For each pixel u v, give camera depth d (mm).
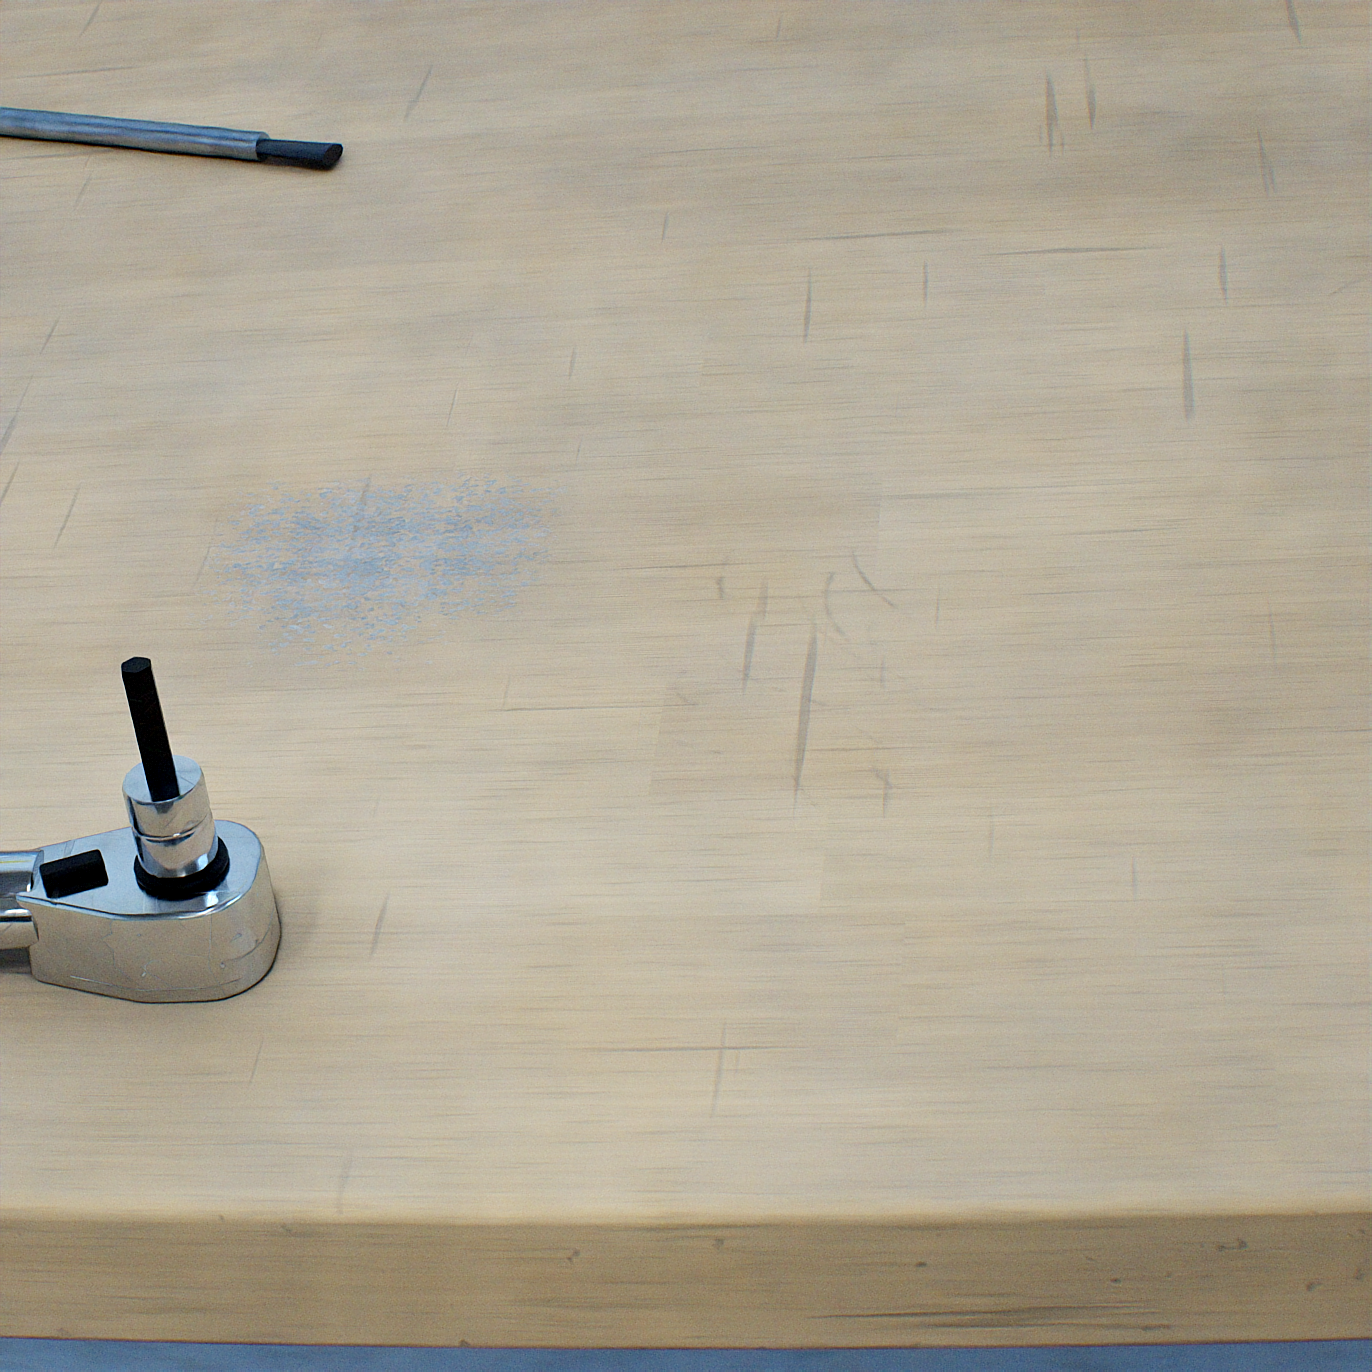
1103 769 709
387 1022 685
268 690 793
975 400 843
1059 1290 615
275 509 860
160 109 1082
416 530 839
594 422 868
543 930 700
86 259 1000
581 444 860
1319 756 697
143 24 1144
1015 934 670
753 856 707
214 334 946
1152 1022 640
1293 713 711
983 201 930
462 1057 672
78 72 1119
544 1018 677
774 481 829
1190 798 694
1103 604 759
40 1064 695
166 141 1047
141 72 1110
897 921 681
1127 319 863
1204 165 926
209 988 699
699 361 884
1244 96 957
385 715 776
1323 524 768
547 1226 632
